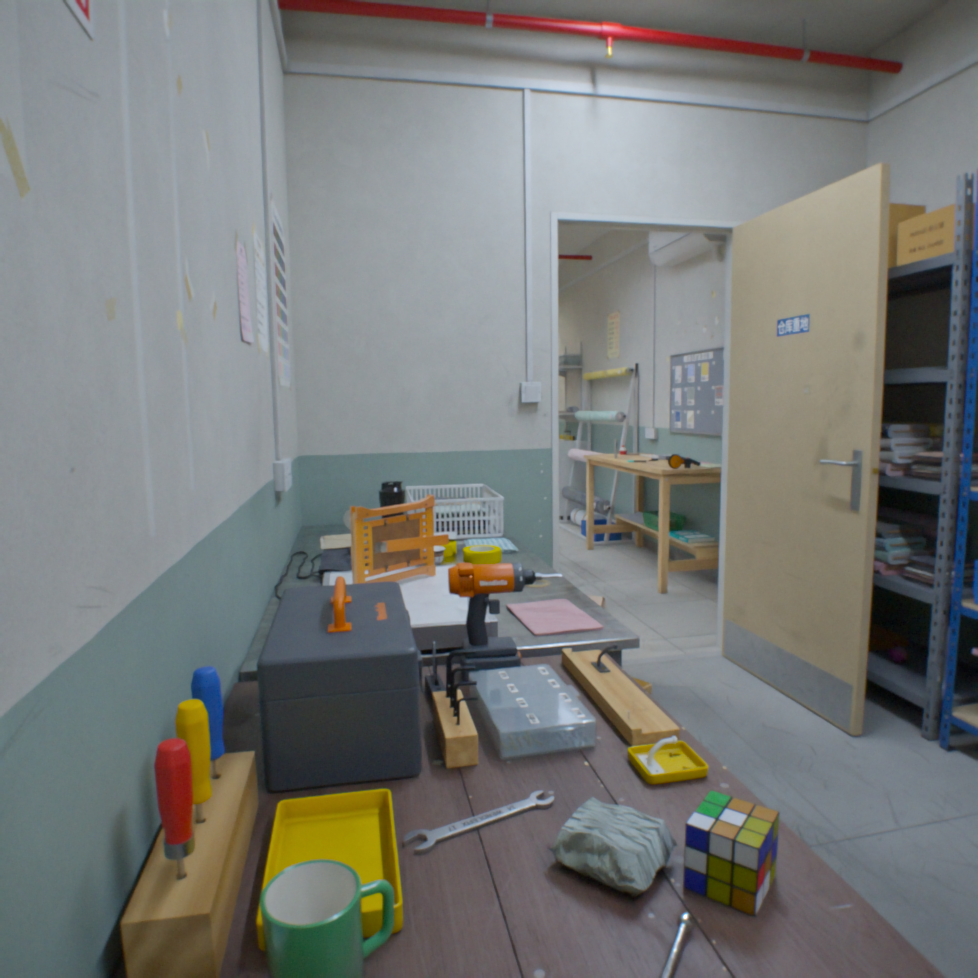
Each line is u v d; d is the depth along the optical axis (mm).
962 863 1753
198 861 606
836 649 2528
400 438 2887
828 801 2066
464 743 896
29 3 479
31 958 431
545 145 2861
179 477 885
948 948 1472
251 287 1610
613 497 5954
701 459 4875
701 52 2947
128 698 652
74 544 543
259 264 1762
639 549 5795
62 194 538
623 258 6098
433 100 2750
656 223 2995
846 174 3154
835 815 1992
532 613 1554
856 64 2882
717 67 2969
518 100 2817
